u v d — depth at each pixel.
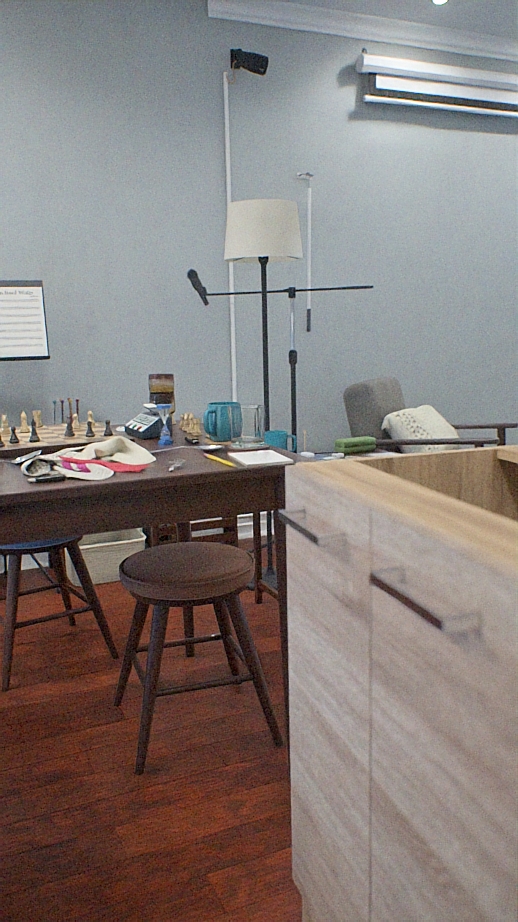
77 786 1.763
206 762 1.848
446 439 3.200
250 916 1.365
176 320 3.503
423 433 3.383
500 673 0.684
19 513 1.430
